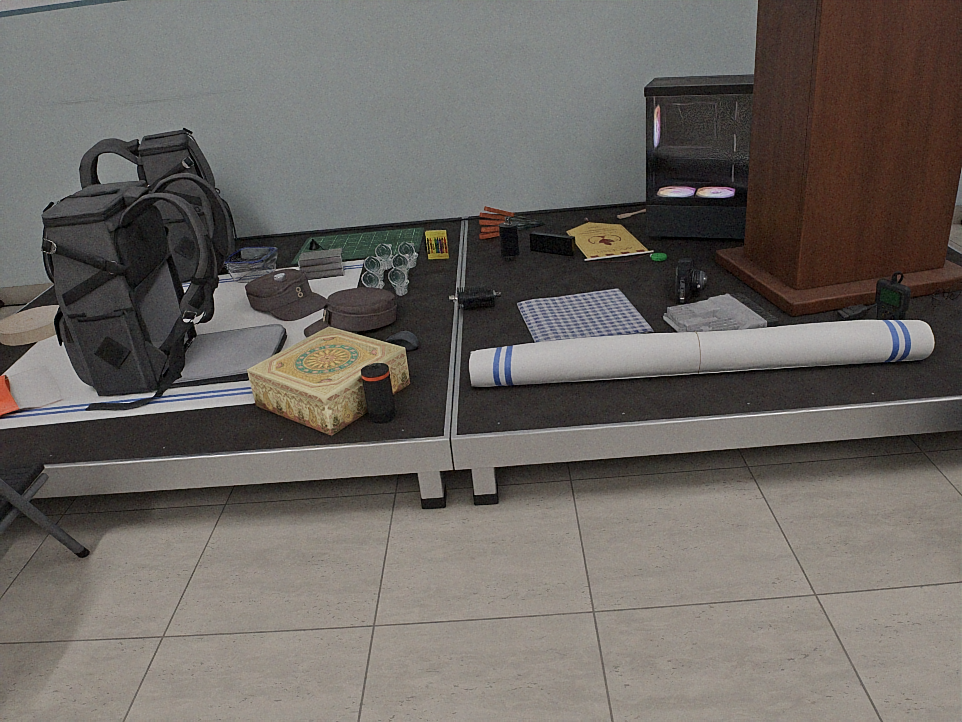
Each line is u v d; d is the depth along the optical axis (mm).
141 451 1606
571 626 1330
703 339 1650
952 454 1660
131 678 1306
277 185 2941
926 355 1625
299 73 2754
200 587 1502
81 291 1721
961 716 1093
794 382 1617
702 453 1758
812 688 1167
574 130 2845
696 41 2700
